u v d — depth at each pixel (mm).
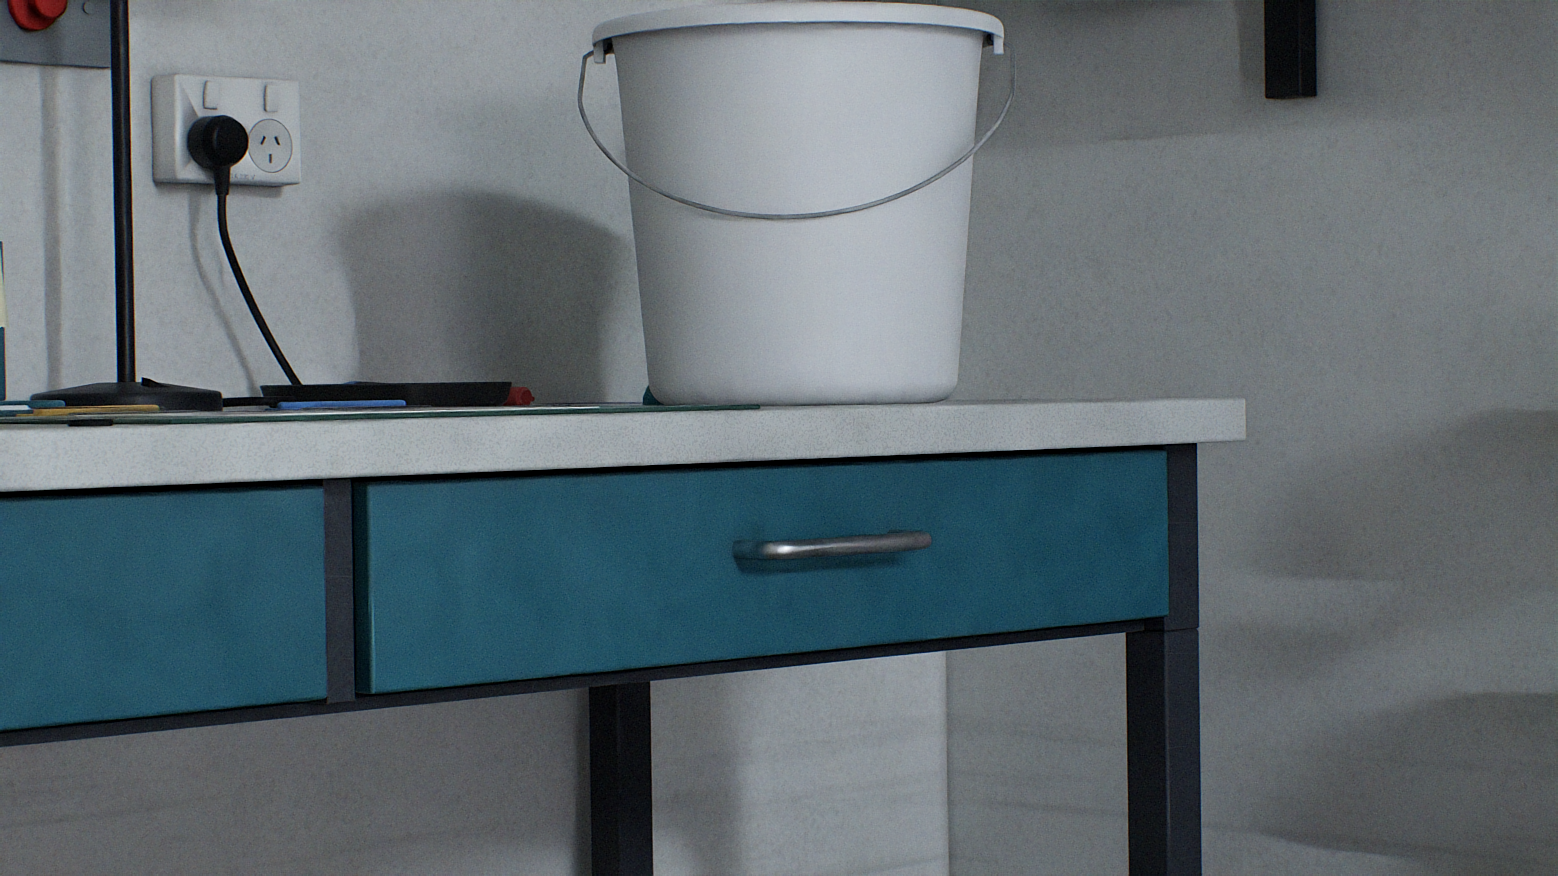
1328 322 2888
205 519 1797
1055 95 3110
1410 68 2818
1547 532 2732
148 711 1772
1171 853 2392
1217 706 2988
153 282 2592
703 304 2299
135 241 2580
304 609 1843
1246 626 2962
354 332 2729
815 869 3108
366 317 2737
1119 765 3074
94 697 1748
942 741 3229
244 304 2652
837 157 2268
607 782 2840
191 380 2617
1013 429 2225
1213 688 2991
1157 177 3023
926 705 3213
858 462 2153
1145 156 3032
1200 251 2989
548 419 1940
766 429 2064
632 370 2944
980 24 2312
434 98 2786
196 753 2622
